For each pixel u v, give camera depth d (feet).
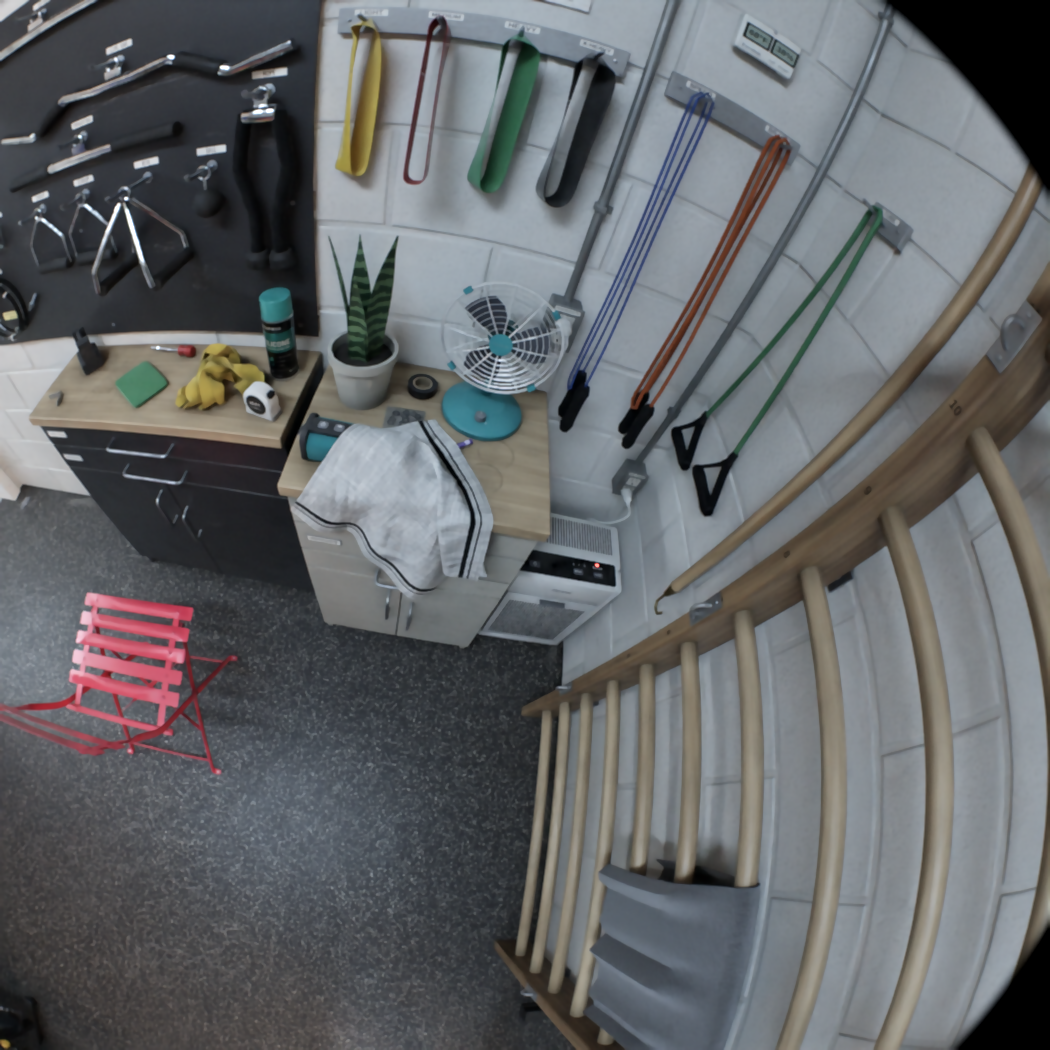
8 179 1.203
